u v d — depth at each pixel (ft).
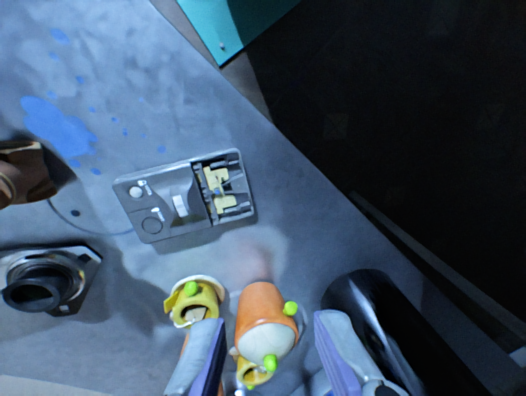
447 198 4.737
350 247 1.054
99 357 1.102
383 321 0.860
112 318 1.017
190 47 0.649
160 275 0.960
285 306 0.888
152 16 0.610
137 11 0.602
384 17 3.218
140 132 0.721
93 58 0.628
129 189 0.740
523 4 3.445
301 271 1.070
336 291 1.046
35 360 1.045
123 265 0.913
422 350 0.763
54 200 0.769
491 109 4.048
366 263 1.112
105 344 1.074
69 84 0.645
